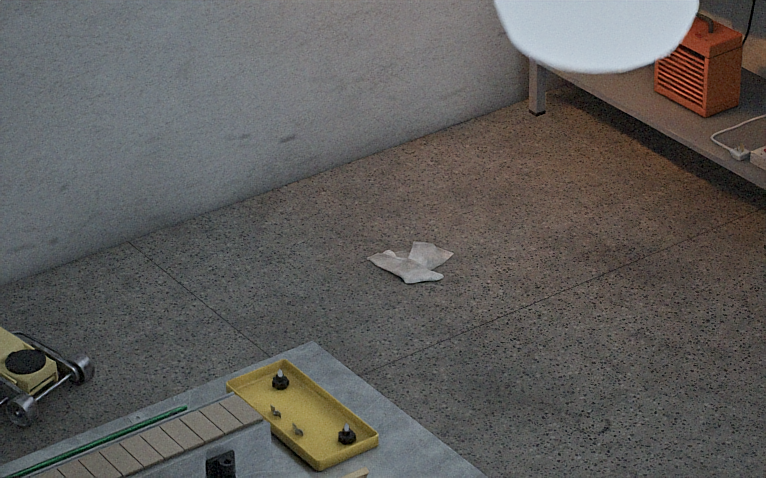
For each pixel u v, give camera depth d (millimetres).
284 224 6172
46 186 5866
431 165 6452
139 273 5959
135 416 3875
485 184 6348
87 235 6013
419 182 6365
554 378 5491
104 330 5717
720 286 5849
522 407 5385
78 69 5774
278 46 6139
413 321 5728
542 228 6127
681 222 6142
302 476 3750
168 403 3945
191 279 5927
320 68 6262
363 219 6188
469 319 5732
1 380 5375
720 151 6077
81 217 5976
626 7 1052
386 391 5455
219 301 5829
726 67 6204
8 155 5754
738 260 5961
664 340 5630
